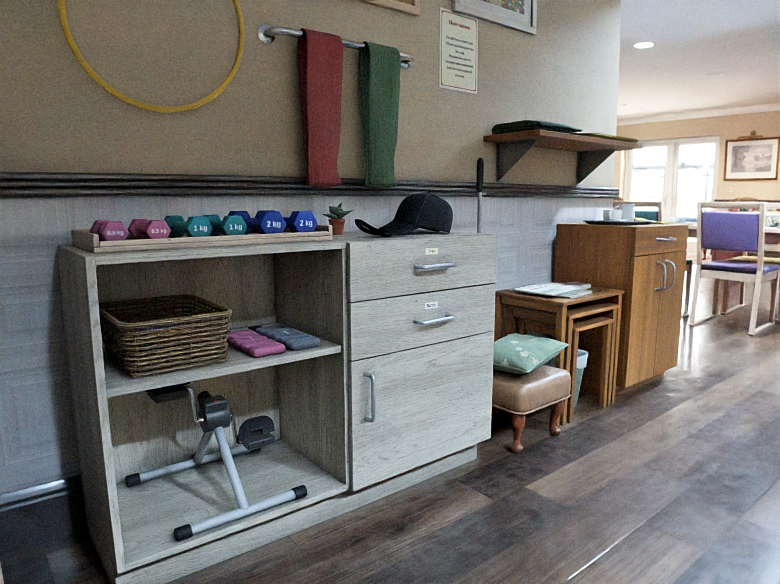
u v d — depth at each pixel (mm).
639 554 1391
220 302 1661
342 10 1832
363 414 1524
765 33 4892
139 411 1547
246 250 1274
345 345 1483
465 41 2193
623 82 7185
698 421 2251
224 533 1322
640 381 2554
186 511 1396
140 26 1453
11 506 1377
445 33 2123
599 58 2791
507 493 1713
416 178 2122
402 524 1549
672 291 2652
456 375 1739
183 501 1444
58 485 1450
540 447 2037
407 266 1559
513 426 1974
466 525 1541
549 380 2020
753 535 1450
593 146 2497
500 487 1750
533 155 2544
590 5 2694
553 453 1986
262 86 1692
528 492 1717
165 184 1526
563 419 2227
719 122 9110
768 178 8592
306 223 1481
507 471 1856
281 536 1480
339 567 1360
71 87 1370
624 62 6144
